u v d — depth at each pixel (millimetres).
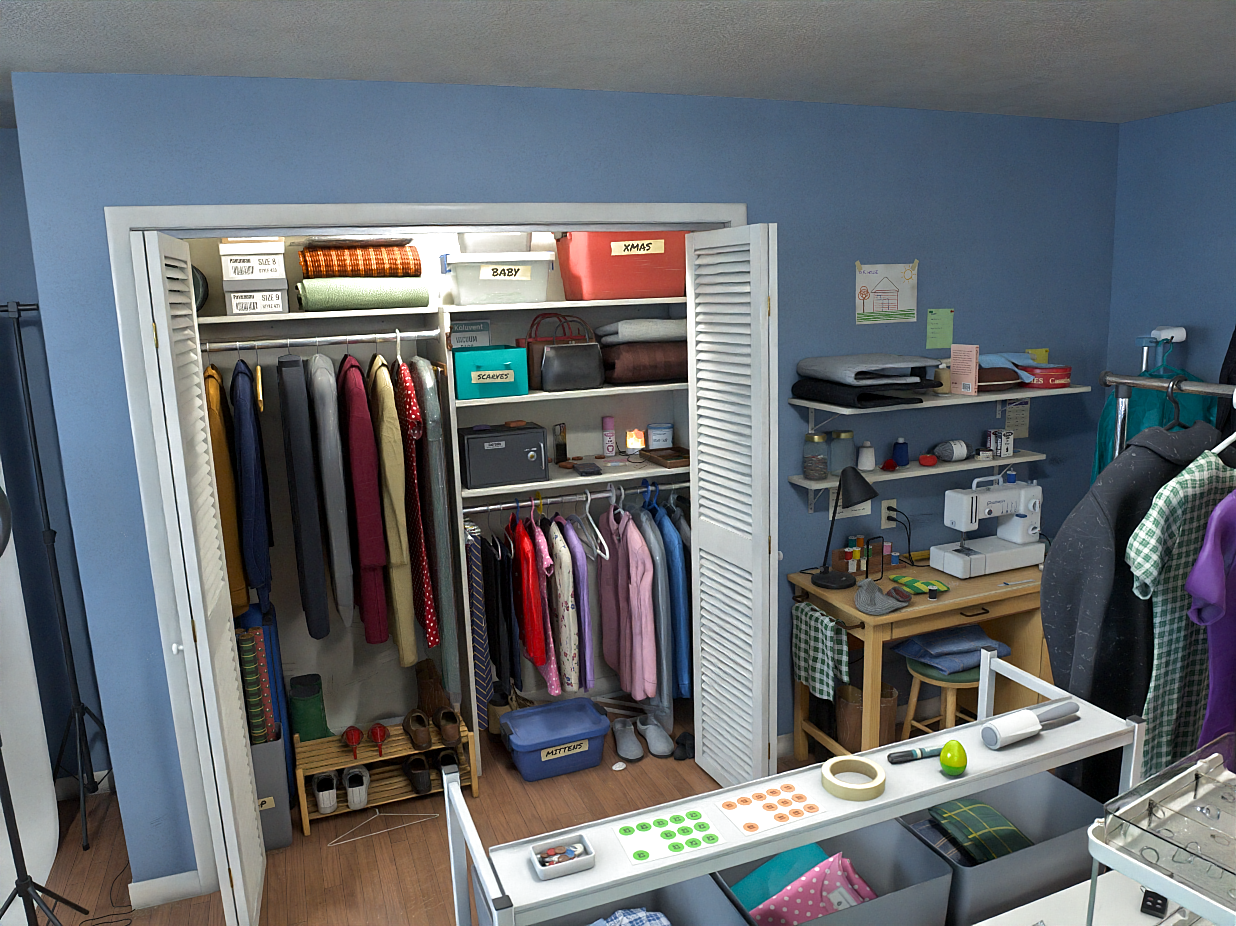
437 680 3444
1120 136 3544
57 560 3118
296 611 3456
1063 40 2283
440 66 2386
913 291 3299
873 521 3407
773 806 1402
